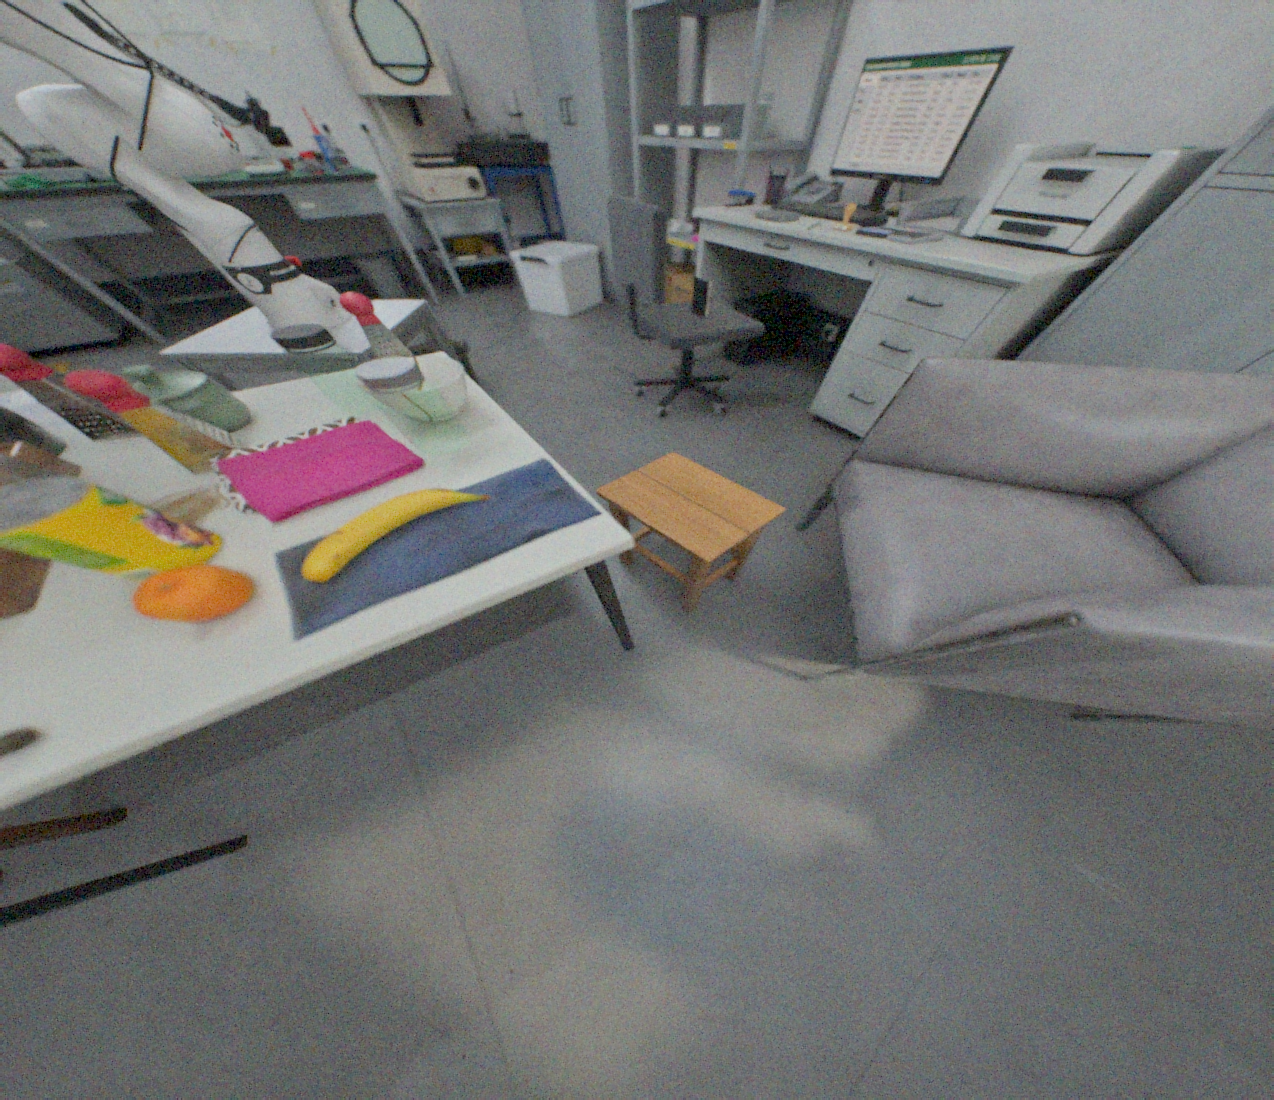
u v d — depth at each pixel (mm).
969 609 589
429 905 670
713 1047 567
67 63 486
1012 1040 571
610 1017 586
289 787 788
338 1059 561
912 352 1208
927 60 1111
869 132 1302
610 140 1947
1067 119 1099
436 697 909
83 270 2295
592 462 1520
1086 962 623
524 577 329
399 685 928
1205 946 635
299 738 850
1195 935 643
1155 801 768
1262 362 860
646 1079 548
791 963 623
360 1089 543
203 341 800
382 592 317
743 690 918
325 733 856
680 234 2115
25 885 688
